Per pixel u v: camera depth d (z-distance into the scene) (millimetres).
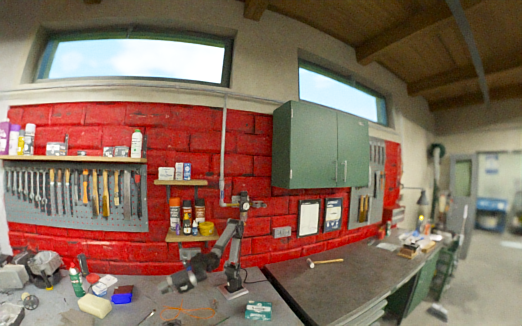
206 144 1137
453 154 2359
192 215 1105
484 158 3318
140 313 618
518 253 1468
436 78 1753
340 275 1092
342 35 1533
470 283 1401
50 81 707
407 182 2171
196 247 1107
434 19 827
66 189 745
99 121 853
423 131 2468
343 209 1628
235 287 921
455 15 605
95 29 814
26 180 584
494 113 1633
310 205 1446
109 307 560
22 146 540
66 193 769
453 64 1399
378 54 1485
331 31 1501
